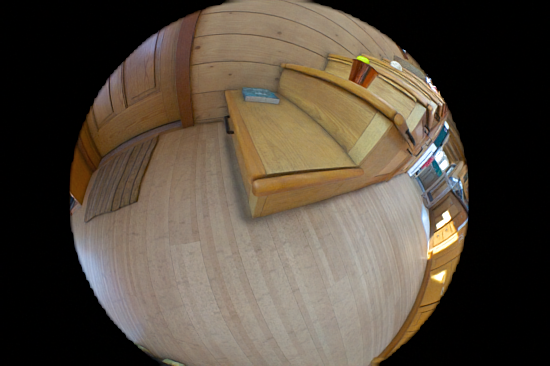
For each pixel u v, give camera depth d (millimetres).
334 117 284
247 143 214
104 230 148
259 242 311
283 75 413
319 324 201
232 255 279
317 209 401
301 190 280
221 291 225
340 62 287
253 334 172
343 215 412
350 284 278
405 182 922
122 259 153
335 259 319
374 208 479
